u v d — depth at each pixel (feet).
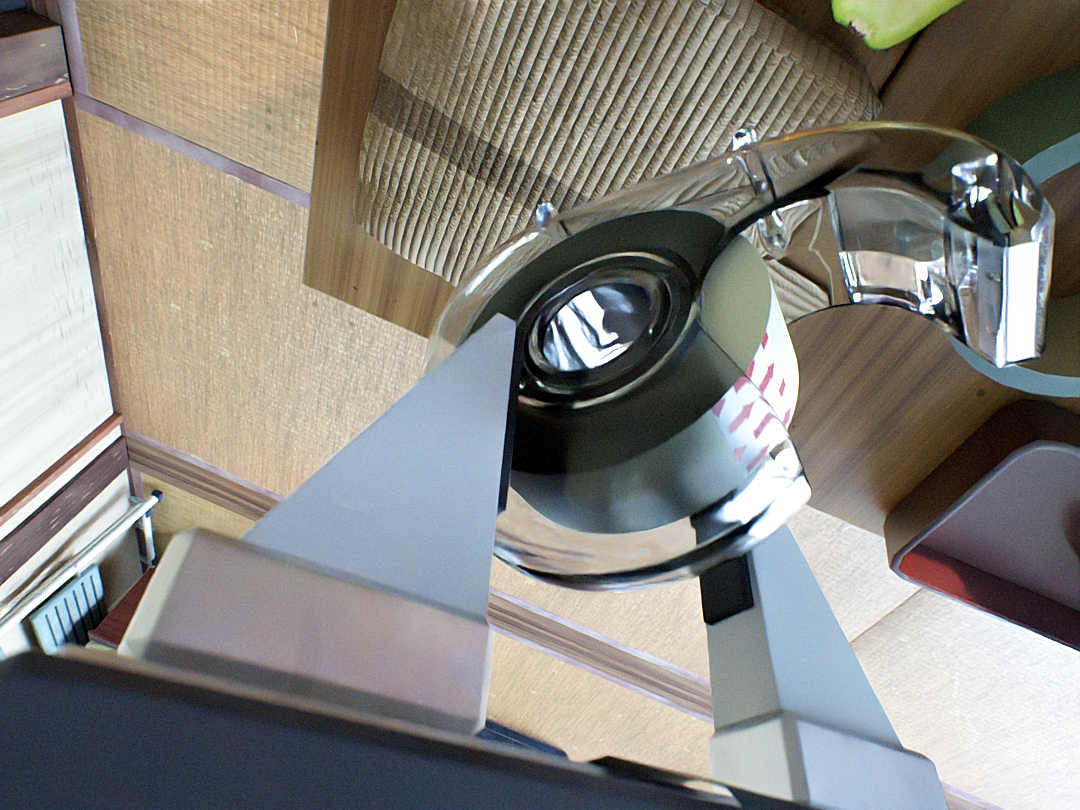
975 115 0.749
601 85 0.705
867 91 0.676
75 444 5.113
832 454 1.077
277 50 3.290
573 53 0.697
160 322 4.672
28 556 5.059
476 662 0.217
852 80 0.670
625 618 5.393
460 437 0.274
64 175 3.970
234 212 3.949
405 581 0.225
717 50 0.659
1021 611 1.082
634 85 0.695
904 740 5.443
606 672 5.943
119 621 5.679
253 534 0.205
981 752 5.280
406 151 0.817
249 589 0.190
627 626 5.452
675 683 5.792
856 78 0.675
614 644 5.644
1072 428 0.886
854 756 0.293
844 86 0.665
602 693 6.180
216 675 0.178
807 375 1.002
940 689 4.945
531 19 0.683
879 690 5.133
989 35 0.704
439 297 1.083
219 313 4.477
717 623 0.343
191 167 3.834
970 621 4.448
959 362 0.929
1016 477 1.000
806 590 0.351
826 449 1.074
